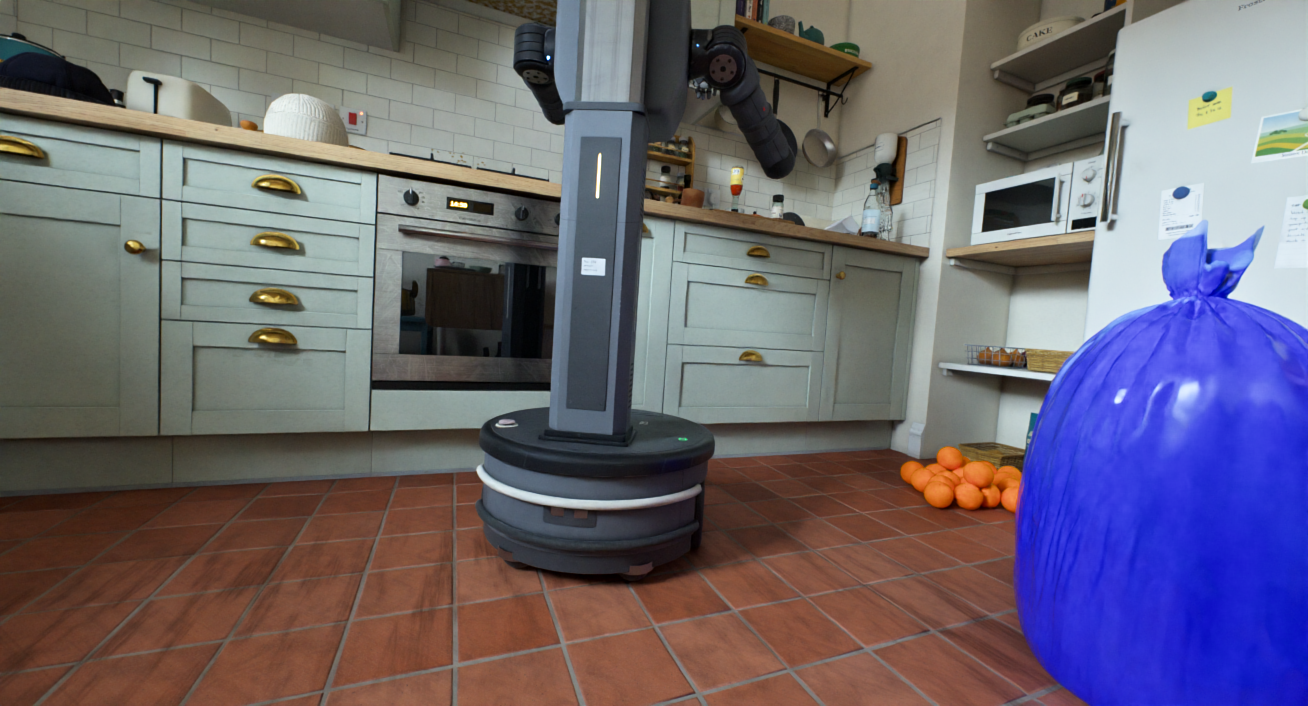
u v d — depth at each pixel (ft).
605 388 3.127
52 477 3.848
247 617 2.525
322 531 3.526
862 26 8.235
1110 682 2.183
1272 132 3.674
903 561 3.661
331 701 2.028
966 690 2.340
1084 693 2.279
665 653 2.459
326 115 4.208
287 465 4.441
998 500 4.892
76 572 2.833
